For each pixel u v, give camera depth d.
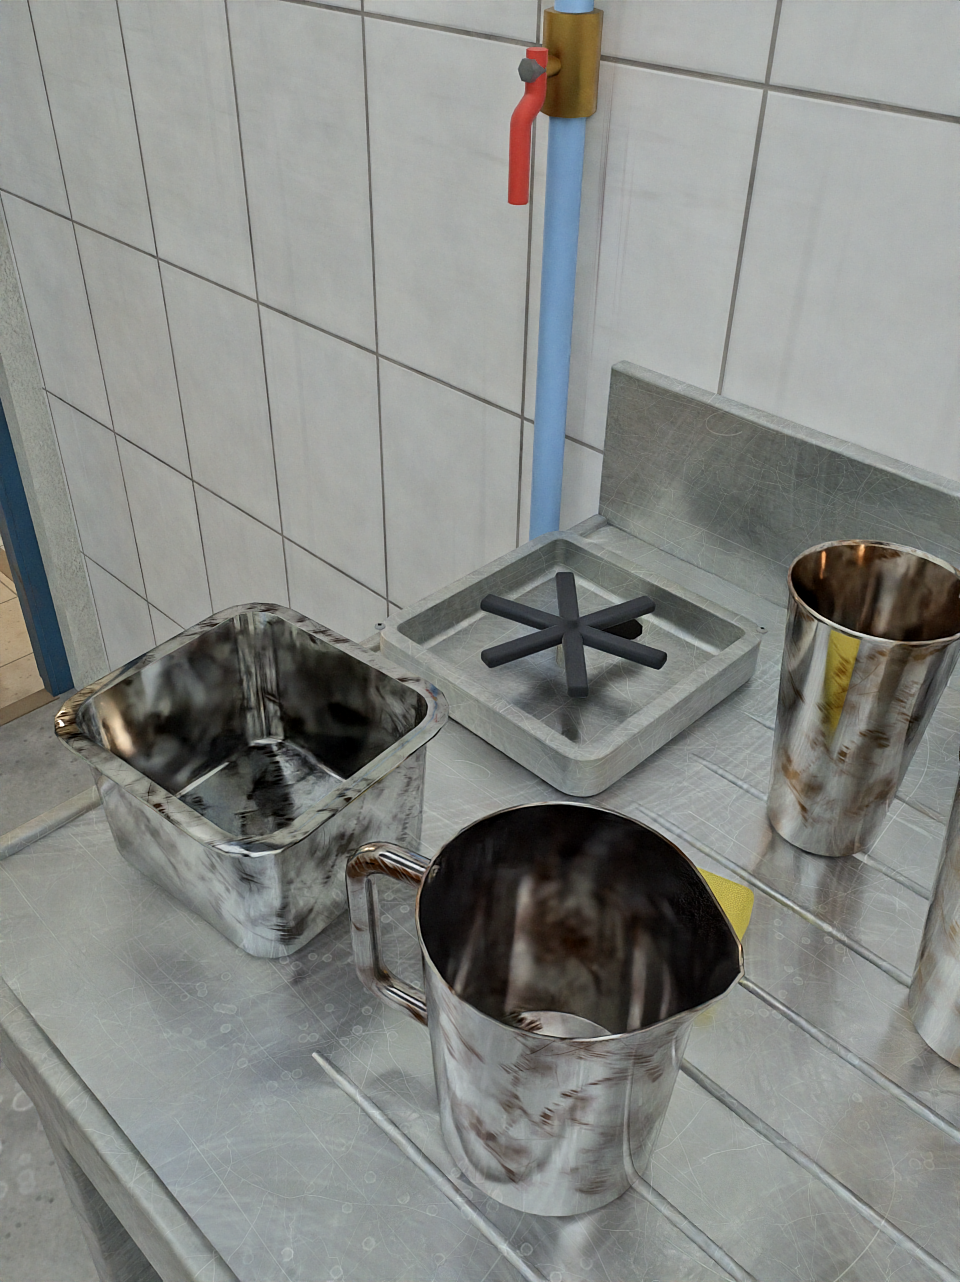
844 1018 0.579
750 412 0.831
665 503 0.918
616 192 0.852
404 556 1.254
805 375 0.802
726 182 0.784
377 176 1.031
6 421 1.803
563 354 0.913
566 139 0.816
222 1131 0.526
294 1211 0.497
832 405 0.796
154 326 1.439
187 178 1.249
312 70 1.034
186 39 1.148
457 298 1.022
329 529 1.342
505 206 0.936
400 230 1.039
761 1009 0.582
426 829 0.681
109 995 0.584
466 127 0.931
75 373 1.665
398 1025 0.572
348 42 0.987
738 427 0.836
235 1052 0.558
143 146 1.285
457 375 1.065
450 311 1.036
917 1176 0.513
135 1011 0.577
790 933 0.622
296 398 1.276
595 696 0.774
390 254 1.062
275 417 1.325
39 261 1.595
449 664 0.753
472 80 0.906
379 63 0.971
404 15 0.929
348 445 1.242
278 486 1.385
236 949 0.608
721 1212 0.499
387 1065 0.554
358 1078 0.548
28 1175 1.377
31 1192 1.361
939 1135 0.529
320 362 1.214
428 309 1.056
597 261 0.891
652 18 0.773
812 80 0.713
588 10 0.771
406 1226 0.492
